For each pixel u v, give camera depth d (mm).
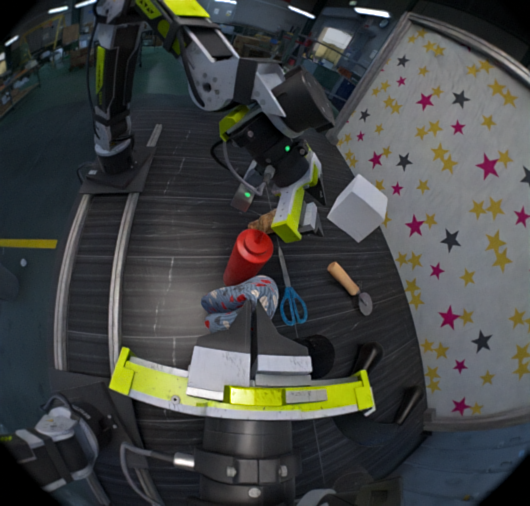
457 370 324
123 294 307
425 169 486
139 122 544
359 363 368
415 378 417
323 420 304
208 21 130
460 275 384
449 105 343
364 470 210
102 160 329
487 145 265
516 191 207
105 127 263
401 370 418
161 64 2915
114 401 188
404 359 440
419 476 432
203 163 538
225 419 76
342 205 538
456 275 397
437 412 326
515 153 185
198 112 675
